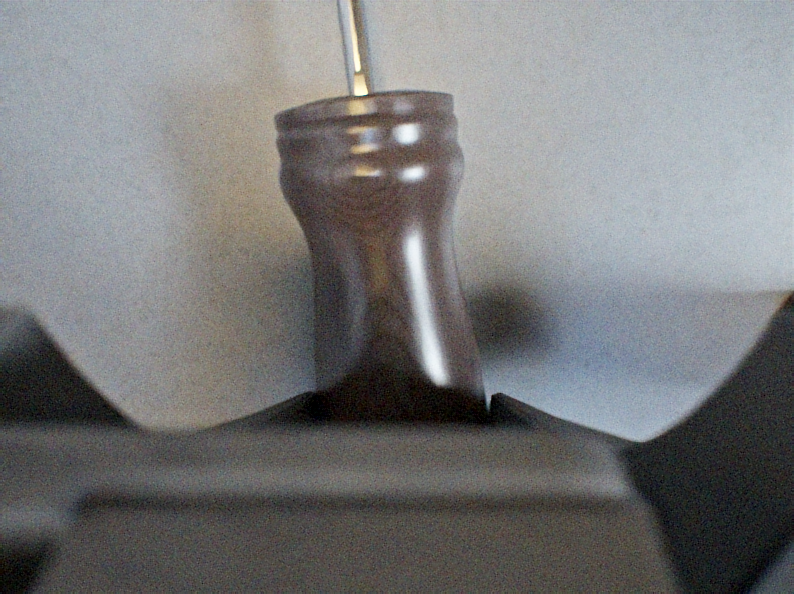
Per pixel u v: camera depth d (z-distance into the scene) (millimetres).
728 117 154
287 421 115
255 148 154
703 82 152
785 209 160
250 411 171
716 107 154
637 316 167
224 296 163
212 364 168
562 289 165
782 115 155
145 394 170
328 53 149
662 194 159
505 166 156
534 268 163
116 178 155
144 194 156
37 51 147
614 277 164
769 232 162
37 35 146
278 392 170
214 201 157
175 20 146
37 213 157
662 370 171
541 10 147
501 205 159
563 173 157
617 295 165
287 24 147
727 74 152
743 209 160
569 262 163
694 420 53
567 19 148
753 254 163
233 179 156
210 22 146
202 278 162
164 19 146
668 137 155
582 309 166
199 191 156
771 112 154
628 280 164
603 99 153
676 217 160
